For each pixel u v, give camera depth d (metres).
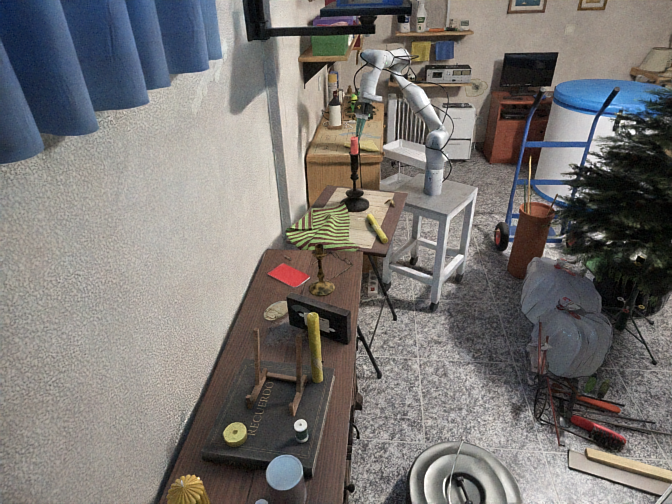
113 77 0.540
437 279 2.304
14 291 0.516
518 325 2.321
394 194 2.018
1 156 0.405
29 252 0.537
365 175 2.410
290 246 1.967
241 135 1.333
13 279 0.514
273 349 1.170
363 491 1.609
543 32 3.931
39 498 0.563
